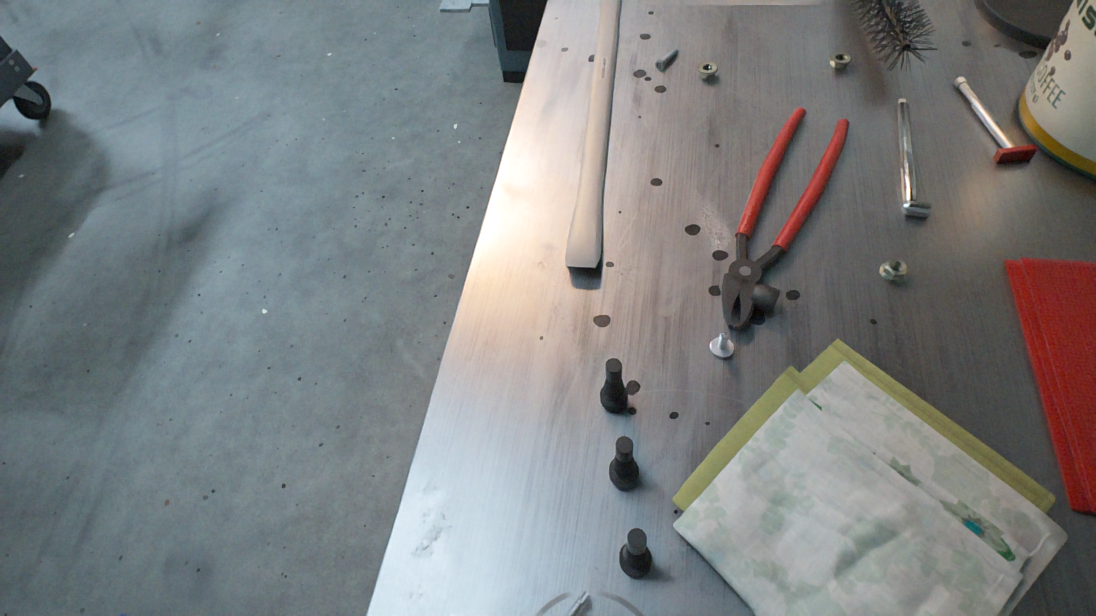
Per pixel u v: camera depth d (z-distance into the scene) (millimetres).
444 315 1558
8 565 1332
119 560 1309
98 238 1861
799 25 682
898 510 390
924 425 421
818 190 536
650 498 420
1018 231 502
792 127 582
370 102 2070
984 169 541
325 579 1239
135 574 1289
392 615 399
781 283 502
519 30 1841
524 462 445
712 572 391
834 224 528
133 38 2475
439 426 468
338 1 2448
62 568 1315
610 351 486
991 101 585
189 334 1620
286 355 1548
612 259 535
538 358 490
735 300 487
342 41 2289
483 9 2297
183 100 2201
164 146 2069
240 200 1880
